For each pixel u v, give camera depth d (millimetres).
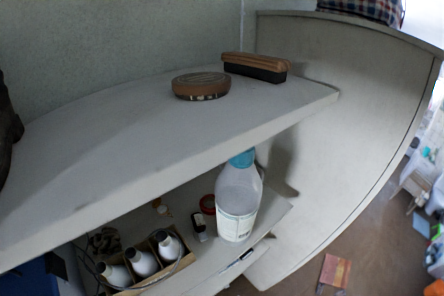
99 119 156
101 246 312
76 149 114
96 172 94
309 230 543
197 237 386
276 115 157
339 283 1282
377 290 1079
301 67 356
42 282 136
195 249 361
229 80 187
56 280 161
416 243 1345
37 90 168
